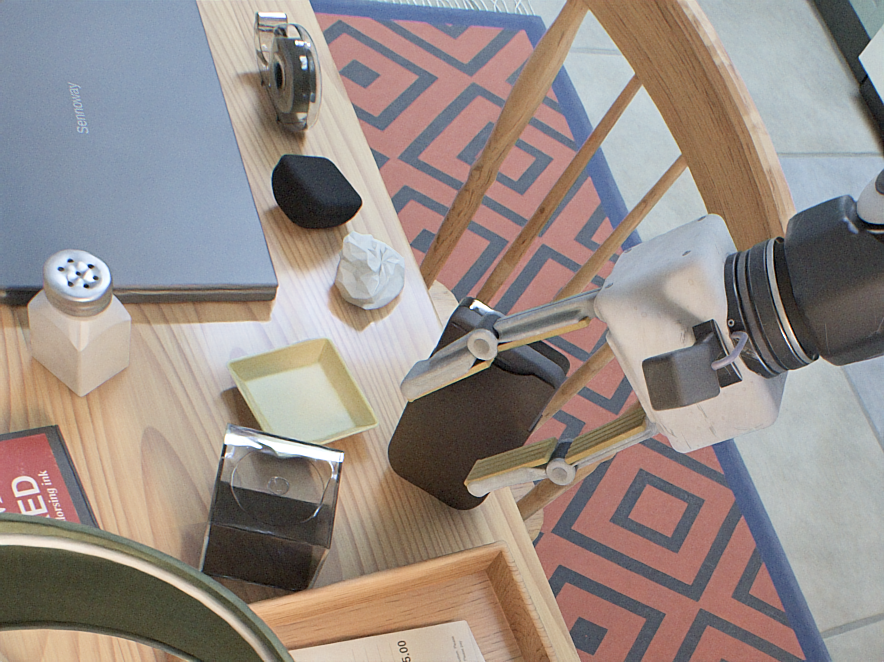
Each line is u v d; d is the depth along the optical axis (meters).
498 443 0.725
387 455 0.806
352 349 0.829
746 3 2.547
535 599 0.812
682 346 0.506
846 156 2.484
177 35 0.845
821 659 1.867
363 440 0.803
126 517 0.706
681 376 0.443
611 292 0.499
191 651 0.394
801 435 2.066
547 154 2.063
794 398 2.097
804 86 2.515
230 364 0.760
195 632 0.350
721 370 0.504
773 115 2.422
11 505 0.664
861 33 2.573
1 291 0.713
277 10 0.930
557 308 0.536
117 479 0.714
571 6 0.951
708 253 0.483
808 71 2.546
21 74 0.773
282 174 0.818
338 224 0.856
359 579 0.709
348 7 1.993
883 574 2.015
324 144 0.895
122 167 0.779
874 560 2.019
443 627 0.761
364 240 0.821
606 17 0.934
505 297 1.882
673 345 0.507
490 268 1.893
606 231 2.050
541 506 1.119
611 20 0.931
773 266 0.481
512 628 0.785
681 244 0.497
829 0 2.630
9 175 0.739
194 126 0.819
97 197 0.761
